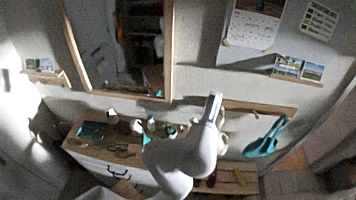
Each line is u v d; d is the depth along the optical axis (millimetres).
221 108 826
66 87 960
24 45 724
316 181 1491
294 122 912
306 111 826
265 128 991
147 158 280
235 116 940
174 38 641
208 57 684
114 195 242
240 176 1226
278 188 1502
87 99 1018
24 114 922
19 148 853
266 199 1420
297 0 425
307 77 621
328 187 1386
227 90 804
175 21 587
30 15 576
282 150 1185
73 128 947
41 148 1114
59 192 1302
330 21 431
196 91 838
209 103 373
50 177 1185
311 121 884
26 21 601
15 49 750
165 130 943
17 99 842
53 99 1093
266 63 644
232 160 1390
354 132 1047
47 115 1199
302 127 918
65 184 1414
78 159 950
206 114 381
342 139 1192
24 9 545
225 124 1008
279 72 631
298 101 781
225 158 1371
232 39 594
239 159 1363
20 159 841
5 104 726
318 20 449
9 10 532
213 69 726
